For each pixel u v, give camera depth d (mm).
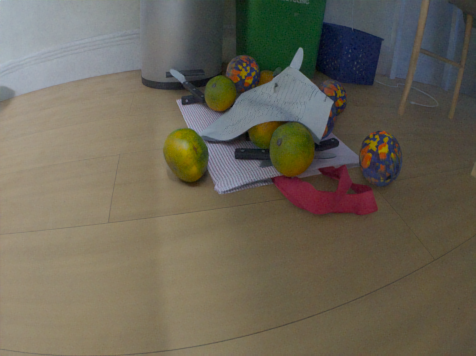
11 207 368
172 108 724
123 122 646
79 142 560
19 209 368
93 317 259
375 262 356
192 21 757
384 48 1352
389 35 1339
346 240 388
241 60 668
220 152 535
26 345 205
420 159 621
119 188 442
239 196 451
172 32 758
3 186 409
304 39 972
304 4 898
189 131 435
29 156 503
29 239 324
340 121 743
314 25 951
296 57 606
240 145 556
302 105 558
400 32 1256
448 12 1353
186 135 424
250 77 675
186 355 246
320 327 280
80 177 457
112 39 967
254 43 936
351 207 424
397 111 876
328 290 320
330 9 1190
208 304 296
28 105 775
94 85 905
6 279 260
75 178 453
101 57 984
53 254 314
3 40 756
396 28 1247
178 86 841
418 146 684
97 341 238
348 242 385
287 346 262
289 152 438
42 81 921
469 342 239
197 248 359
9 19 728
